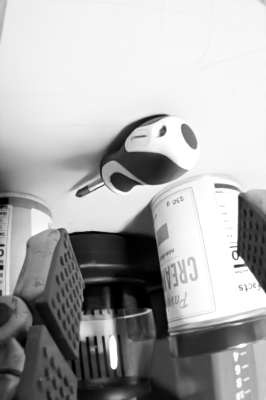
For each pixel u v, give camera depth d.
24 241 0.189
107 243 0.282
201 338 0.172
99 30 0.104
